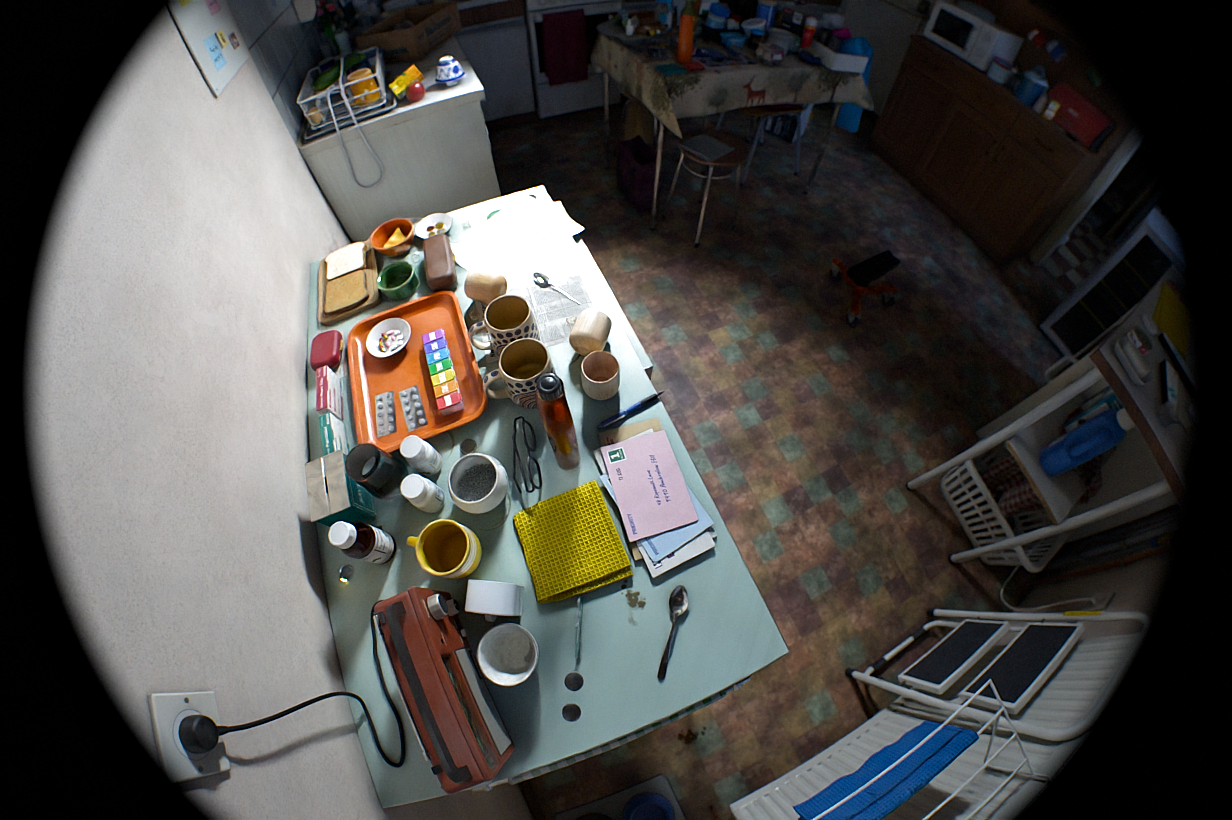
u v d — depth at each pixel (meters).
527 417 0.738
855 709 1.046
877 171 2.431
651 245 2.004
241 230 0.643
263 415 0.591
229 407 0.507
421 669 0.427
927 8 1.866
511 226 0.984
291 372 0.726
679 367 1.659
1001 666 0.680
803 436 1.510
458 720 0.400
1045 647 0.627
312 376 0.783
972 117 1.766
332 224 1.194
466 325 0.840
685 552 0.617
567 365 0.791
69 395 0.236
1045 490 0.856
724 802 0.935
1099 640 0.546
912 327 1.771
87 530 0.222
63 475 0.211
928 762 0.438
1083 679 0.487
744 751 1.010
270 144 0.824
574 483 0.679
